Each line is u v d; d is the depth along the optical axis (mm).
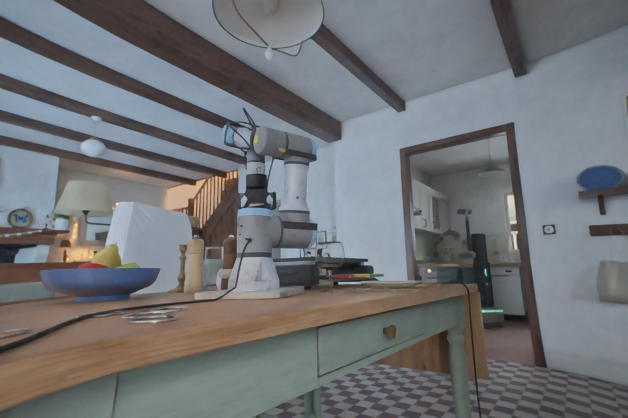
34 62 3399
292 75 3568
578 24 3029
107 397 355
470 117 3712
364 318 790
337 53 3046
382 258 4082
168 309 596
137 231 1715
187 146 5157
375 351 812
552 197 3206
